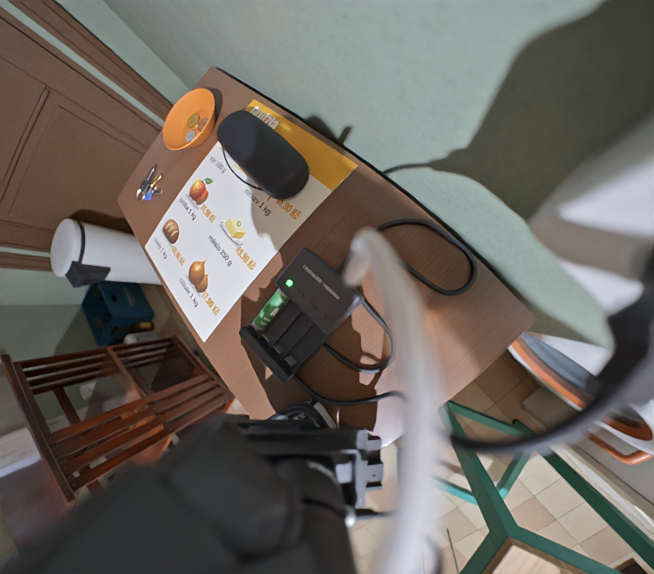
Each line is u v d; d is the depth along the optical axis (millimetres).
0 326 873
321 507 89
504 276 194
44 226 879
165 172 311
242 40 189
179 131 297
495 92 76
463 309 192
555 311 161
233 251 261
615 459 427
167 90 856
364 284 218
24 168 693
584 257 63
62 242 823
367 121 170
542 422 673
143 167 330
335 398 222
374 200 218
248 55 210
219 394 983
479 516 835
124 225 1193
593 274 65
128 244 1050
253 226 254
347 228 225
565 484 744
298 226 238
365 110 158
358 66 121
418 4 68
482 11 57
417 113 121
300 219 238
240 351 256
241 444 71
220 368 264
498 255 177
